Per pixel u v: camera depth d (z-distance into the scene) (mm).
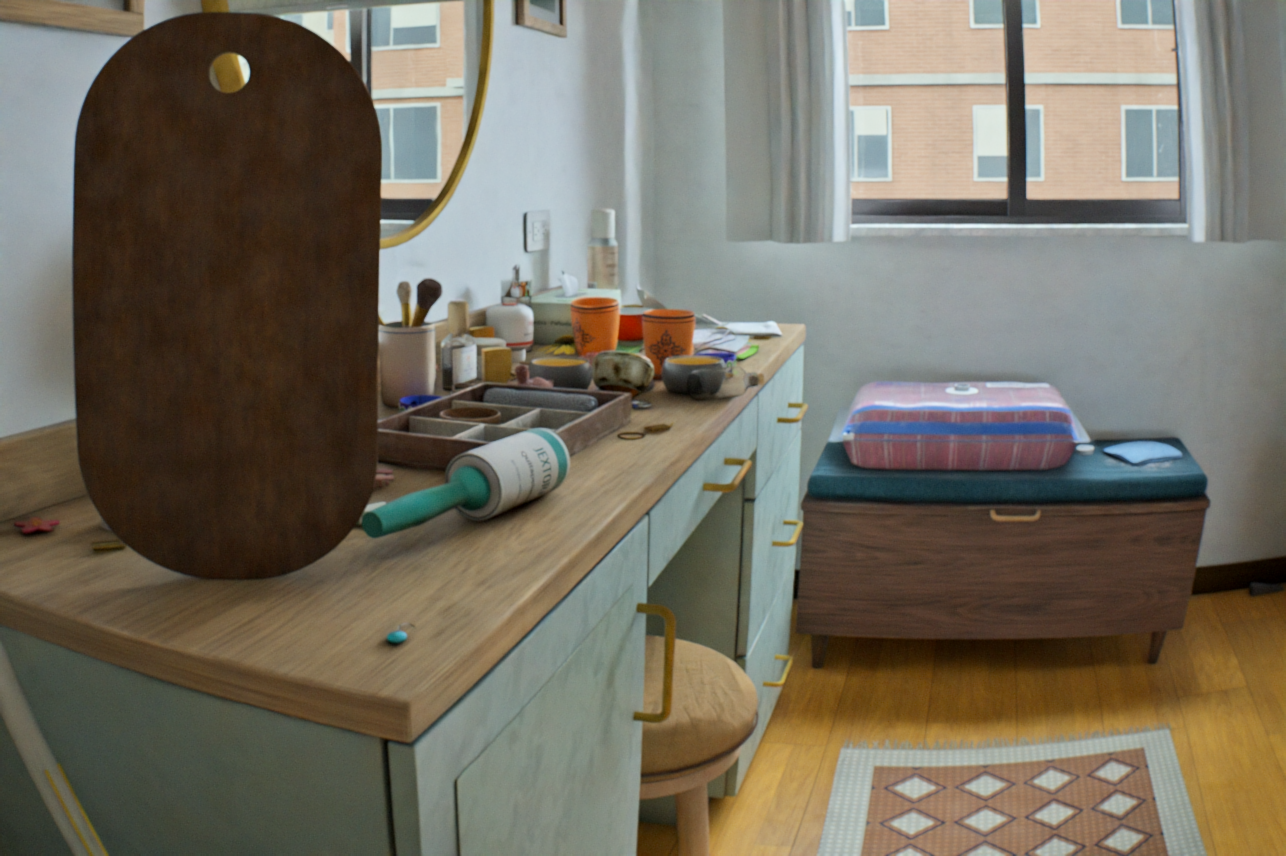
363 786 602
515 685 736
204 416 763
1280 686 1662
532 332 1744
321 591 755
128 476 753
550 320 1890
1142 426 2407
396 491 1016
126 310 751
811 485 2257
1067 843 1369
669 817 1671
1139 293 2412
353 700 596
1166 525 1969
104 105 746
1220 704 1692
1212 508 2326
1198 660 1940
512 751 727
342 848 611
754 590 1652
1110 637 2198
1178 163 2407
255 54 765
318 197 775
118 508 751
